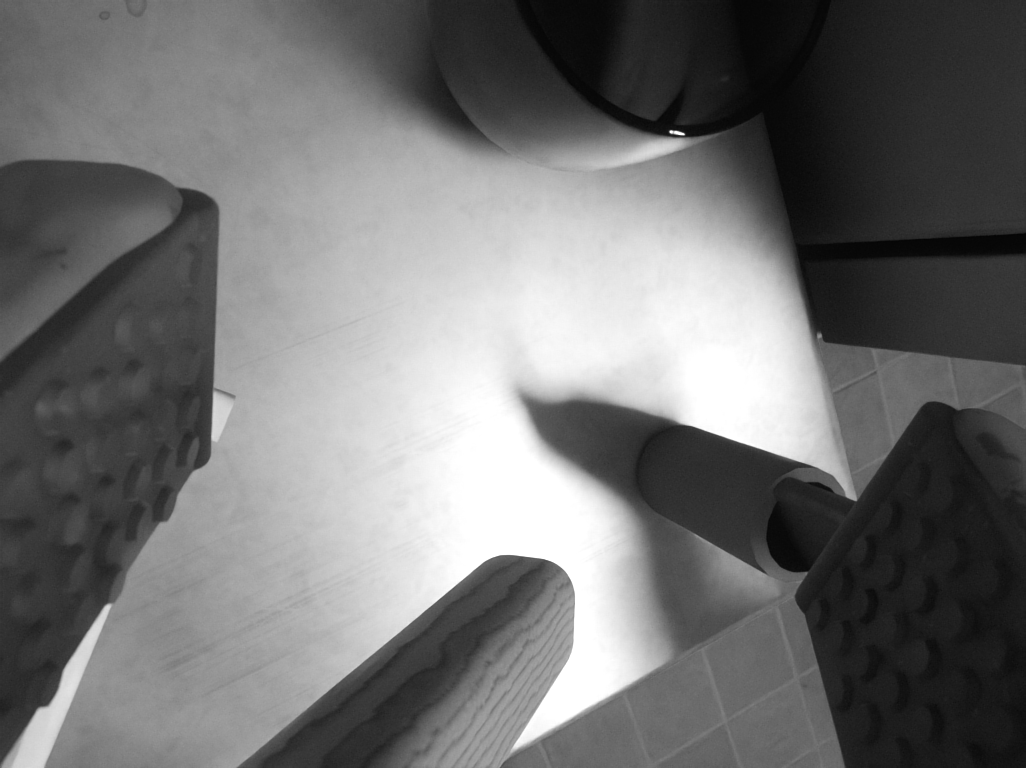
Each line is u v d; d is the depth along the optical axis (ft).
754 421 0.973
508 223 0.823
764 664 4.836
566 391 0.879
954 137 0.805
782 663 4.884
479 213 0.811
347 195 0.764
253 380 0.763
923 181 0.862
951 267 0.886
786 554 0.779
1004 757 0.168
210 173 0.720
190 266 0.184
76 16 0.665
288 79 0.729
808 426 1.003
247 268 0.744
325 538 0.814
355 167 0.762
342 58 0.741
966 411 0.219
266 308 0.756
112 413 0.169
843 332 1.096
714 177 0.896
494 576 0.395
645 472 0.903
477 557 0.876
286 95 0.730
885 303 1.001
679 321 0.913
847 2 0.854
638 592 0.957
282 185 0.742
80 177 0.176
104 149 0.688
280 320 0.763
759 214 0.925
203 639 0.789
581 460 0.900
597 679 0.959
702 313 0.921
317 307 0.772
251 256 0.744
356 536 0.825
